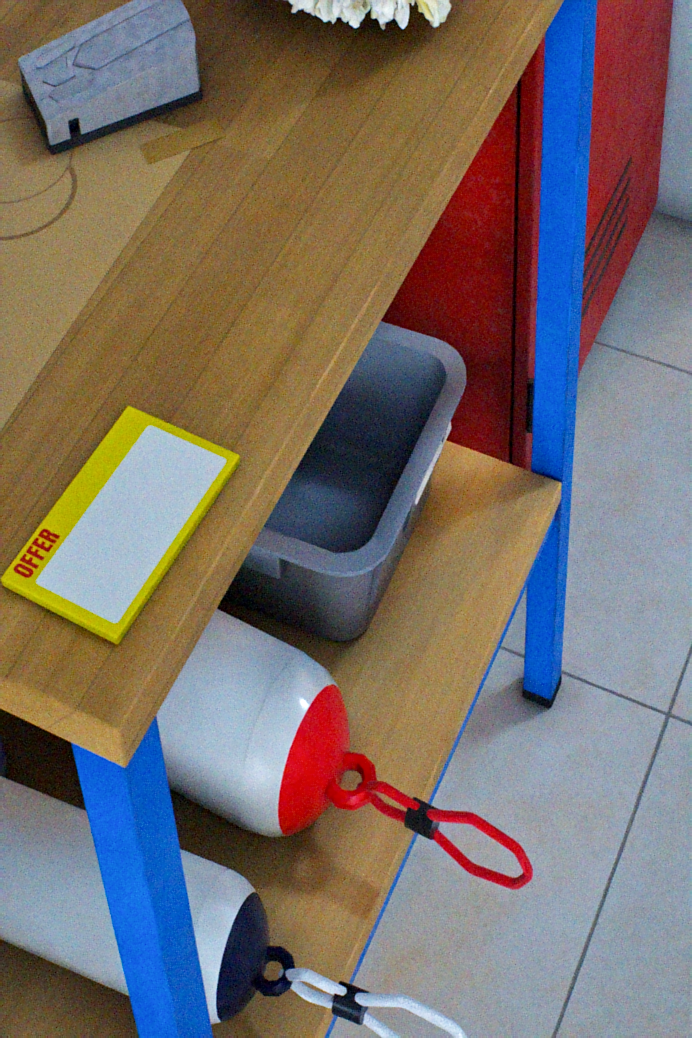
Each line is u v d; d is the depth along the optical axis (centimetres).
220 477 87.6
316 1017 126.7
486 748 177.5
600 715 179.4
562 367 151.4
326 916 132.0
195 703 130.6
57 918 123.7
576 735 178.0
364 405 158.8
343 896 133.1
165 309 96.7
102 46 107.7
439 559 154.1
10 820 126.6
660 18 195.4
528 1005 159.2
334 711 131.7
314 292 97.0
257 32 113.7
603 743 177.2
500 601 150.7
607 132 184.1
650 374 210.9
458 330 177.0
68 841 125.3
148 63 106.3
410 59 110.9
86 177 104.7
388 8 107.4
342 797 130.6
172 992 96.3
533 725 179.1
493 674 183.5
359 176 103.4
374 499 158.3
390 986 161.1
